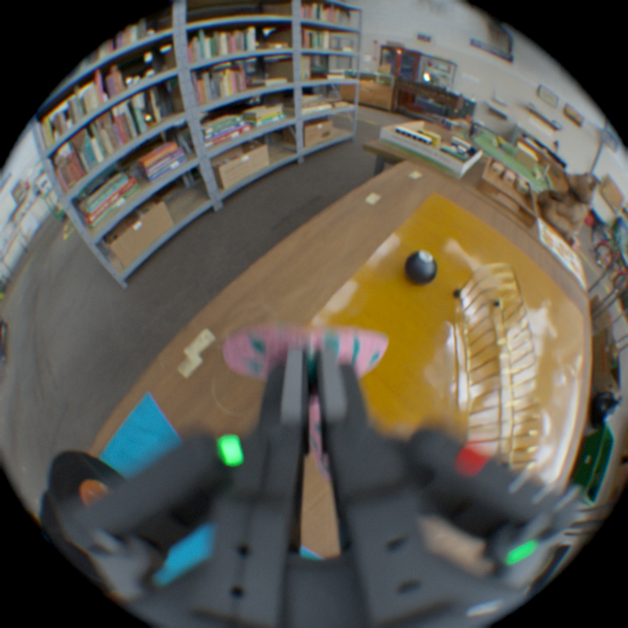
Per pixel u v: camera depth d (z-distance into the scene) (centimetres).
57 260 153.4
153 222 119.4
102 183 93.1
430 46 208.8
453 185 54.1
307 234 41.6
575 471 58.5
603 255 143.7
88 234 85.9
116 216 91.6
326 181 173.2
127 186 89.7
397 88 268.6
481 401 27.5
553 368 28.8
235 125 120.3
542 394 26.8
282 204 157.6
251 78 346.6
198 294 121.9
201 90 80.0
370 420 5.5
